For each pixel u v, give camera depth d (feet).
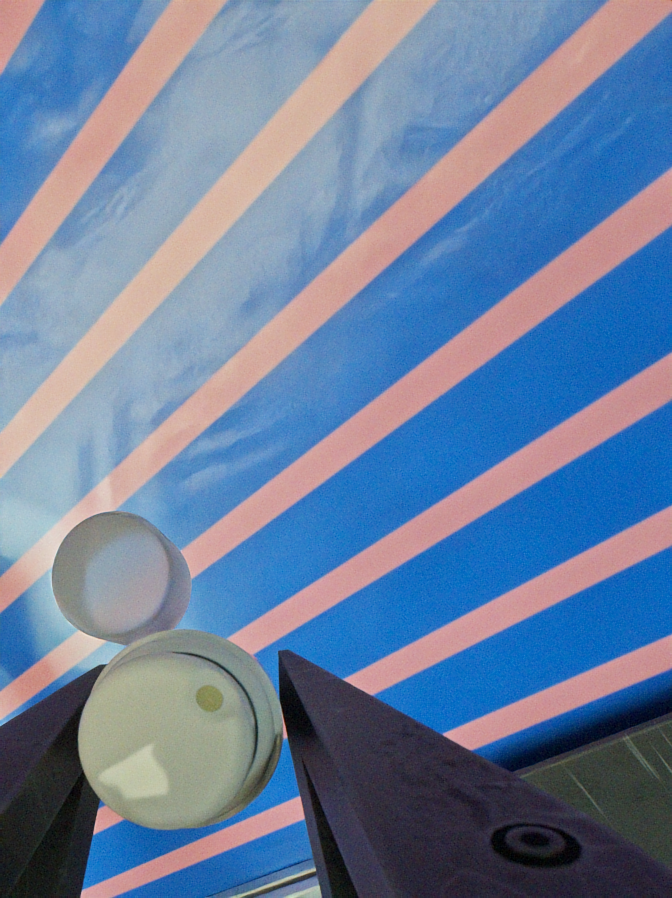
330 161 0.984
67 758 0.328
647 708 1.214
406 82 0.916
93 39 1.007
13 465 1.400
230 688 0.254
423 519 1.183
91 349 1.231
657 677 1.182
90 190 1.106
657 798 1.169
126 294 1.165
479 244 0.974
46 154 1.101
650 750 1.132
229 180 1.036
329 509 1.229
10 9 1.023
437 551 1.202
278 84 0.961
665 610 1.126
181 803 0.255
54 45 1.026
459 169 0.941
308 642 1.373
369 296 1.049
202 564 1.367
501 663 1.262
